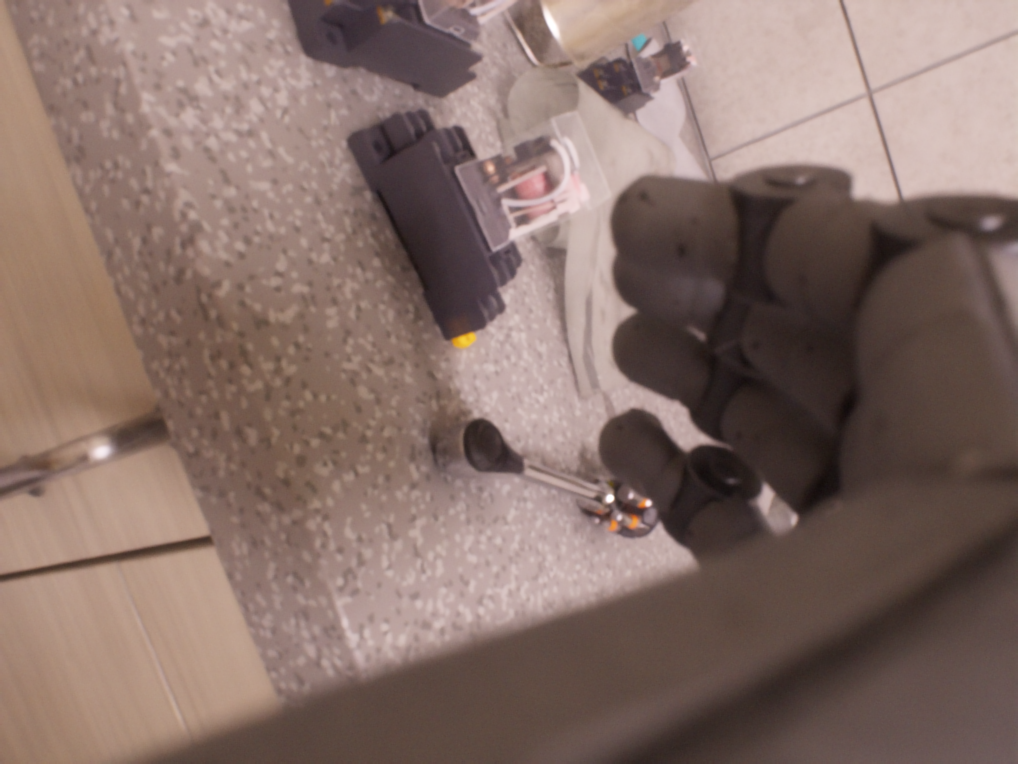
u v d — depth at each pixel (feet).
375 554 0.561
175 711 0.967
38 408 0.940
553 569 0.787
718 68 2.054
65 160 0.546
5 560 1.133
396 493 0.600
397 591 0.571
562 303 0.986
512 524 0.739
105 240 0.545
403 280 0.685
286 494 0.511
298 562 0.525
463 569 0.651
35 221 0.826
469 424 0.632
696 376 0.353
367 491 0.571
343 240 0.624
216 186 0.517
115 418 0.846
